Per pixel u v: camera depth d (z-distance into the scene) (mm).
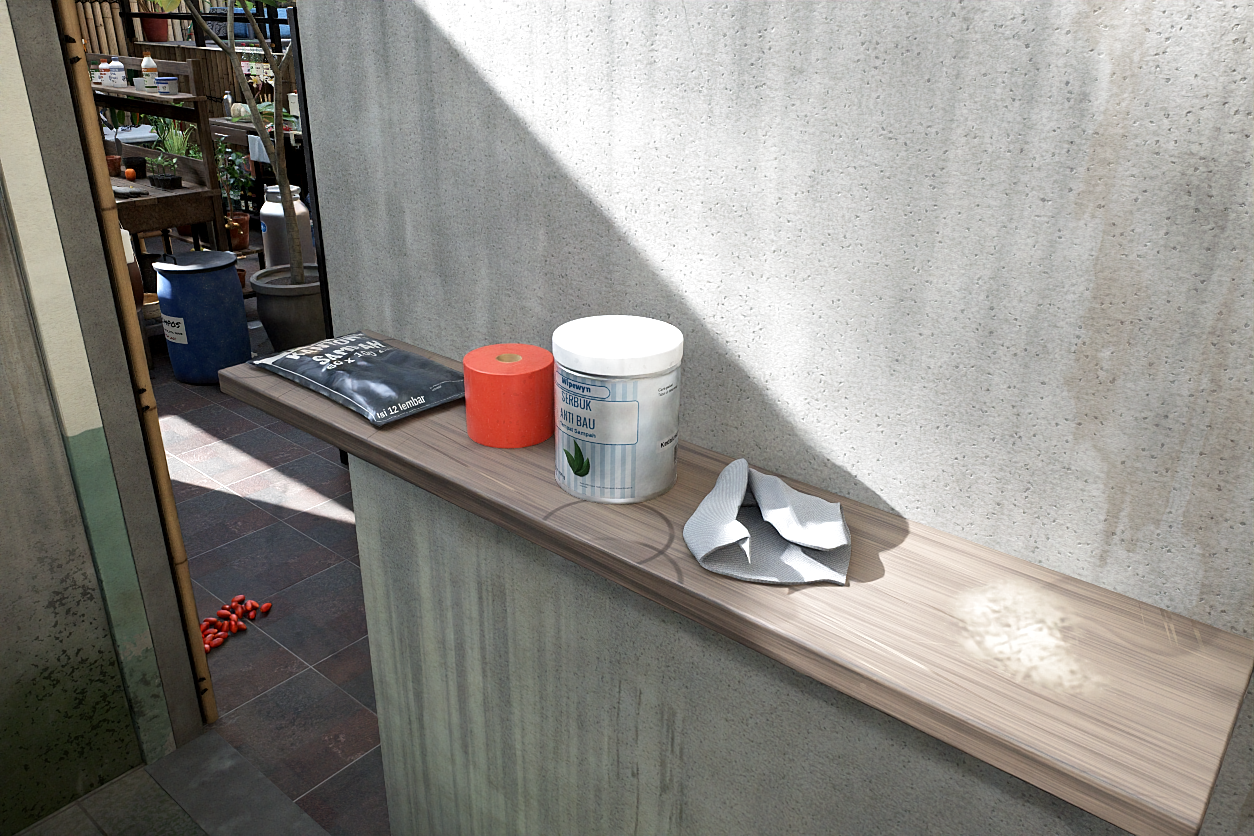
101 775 2249
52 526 2002
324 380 921
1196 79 521
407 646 1290
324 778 2291
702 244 769
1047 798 718
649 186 786
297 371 946
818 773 865
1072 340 605
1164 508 600
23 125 1745
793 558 653
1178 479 589
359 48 973
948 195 628
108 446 2030
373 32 952
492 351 845
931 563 663
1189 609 609
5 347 1840
